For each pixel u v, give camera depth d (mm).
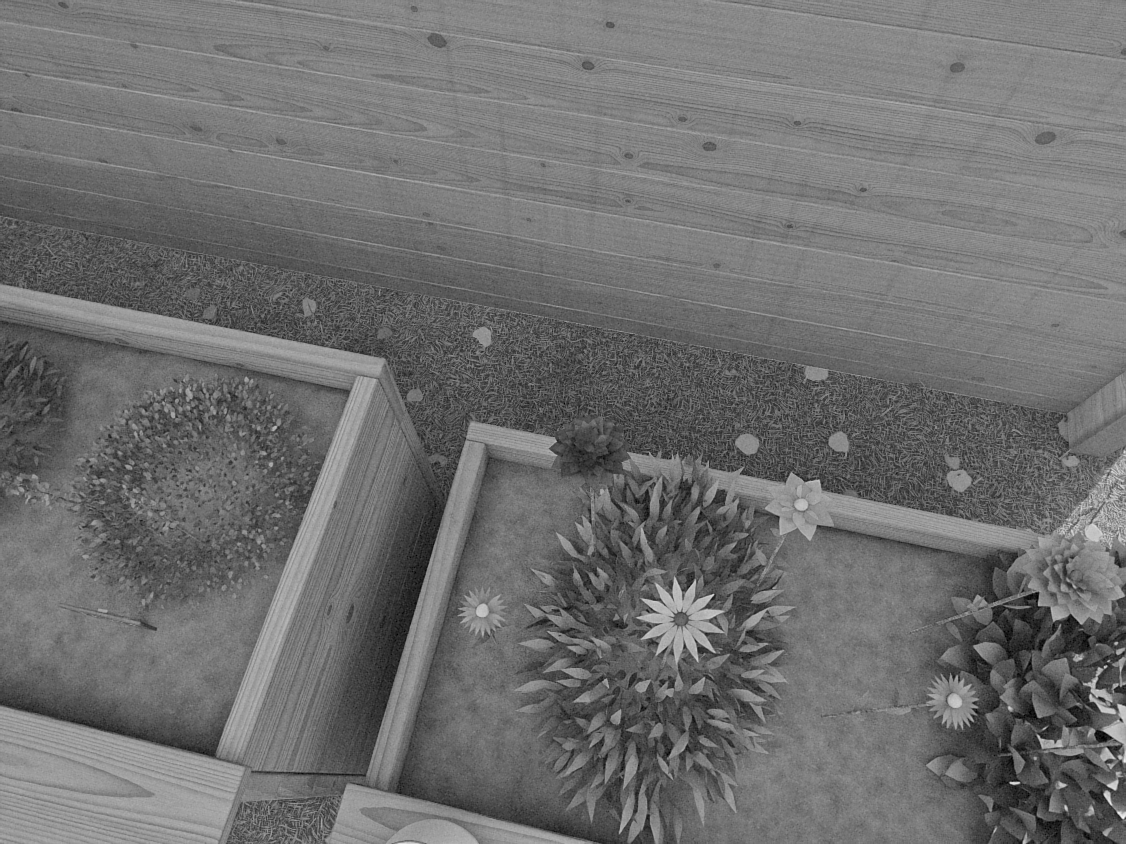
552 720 949
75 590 959
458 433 1647
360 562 1095
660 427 1652
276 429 1051
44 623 941
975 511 1573
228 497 957
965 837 976
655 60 1092
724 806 992
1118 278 1276
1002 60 982
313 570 924
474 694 1048
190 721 895
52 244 1856
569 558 1100
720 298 1560
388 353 1729
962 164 1139
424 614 1040
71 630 937
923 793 997
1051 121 1044
